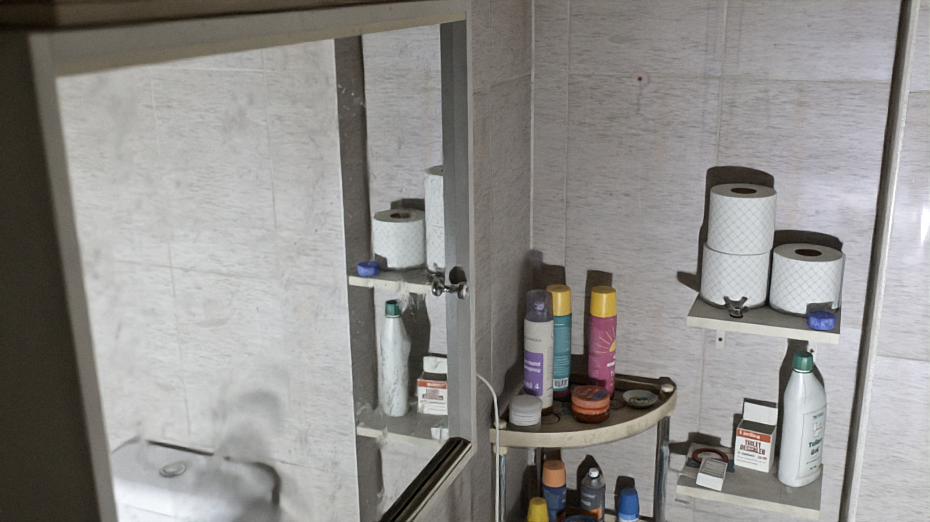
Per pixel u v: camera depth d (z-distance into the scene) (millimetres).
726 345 1730
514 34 1610
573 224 1774
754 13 1552
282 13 690
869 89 1521
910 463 1547
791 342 1684
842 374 1667
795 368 1590
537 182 1777
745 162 1625
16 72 488
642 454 1858
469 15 1028
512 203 1689
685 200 1682
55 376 542
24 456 572
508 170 1651
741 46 1574
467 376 1150
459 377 1155
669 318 1757
